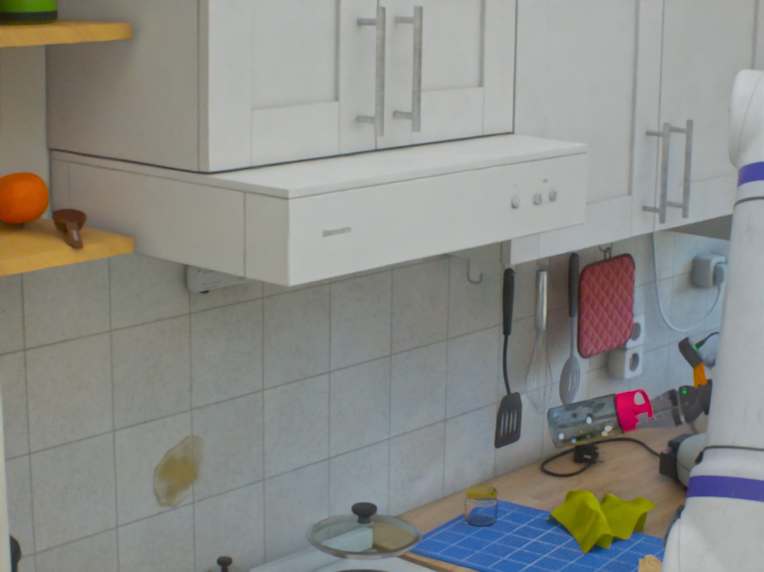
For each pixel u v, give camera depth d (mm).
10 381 2131
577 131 2472
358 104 2080
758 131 2003
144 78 1958
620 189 2588
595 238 2543
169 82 1927
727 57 2781
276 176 1907
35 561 2211
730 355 1950
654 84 2601
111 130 2018
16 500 2170
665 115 2641
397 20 2101
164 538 2392
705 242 3447
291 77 1992
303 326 2544
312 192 1846
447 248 2047
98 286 2219
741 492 1875
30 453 2176
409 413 2780
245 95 1928
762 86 2010
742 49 2816
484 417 2945
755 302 1944
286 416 2549
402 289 2711
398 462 2779
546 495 2910
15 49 2057
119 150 2014
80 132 2064
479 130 2277
